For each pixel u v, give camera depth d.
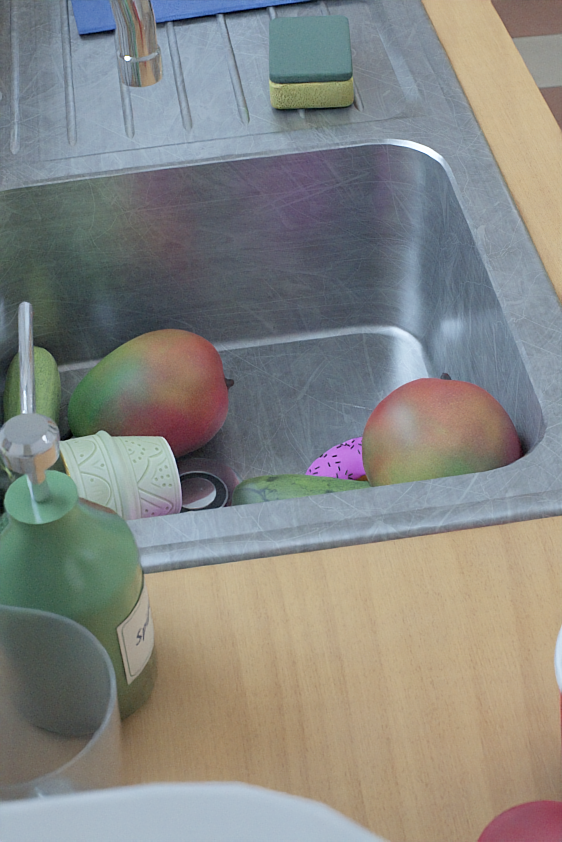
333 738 0.744
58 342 1.203
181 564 0.830
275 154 1.122
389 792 0.719
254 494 1.003
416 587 0.812
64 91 1.213
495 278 0.999
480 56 1.214
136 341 1.110
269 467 1.123
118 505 1.022
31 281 1.162
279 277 1.192
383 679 0.769
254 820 0.332
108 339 1.208
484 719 0.747
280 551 0.833
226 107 1.181
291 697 0.764
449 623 0.793
